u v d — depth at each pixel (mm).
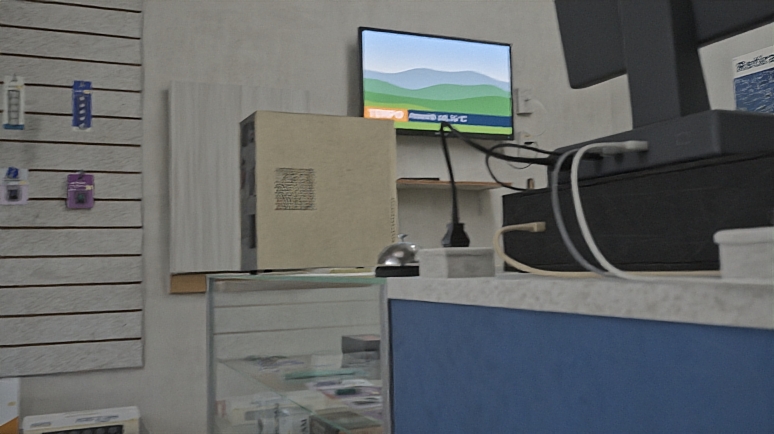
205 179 2782
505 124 3295
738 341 452
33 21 2608
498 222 3346
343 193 1975
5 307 2512
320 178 1949
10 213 2537
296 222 1912
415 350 862
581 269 785
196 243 2748
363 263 1986
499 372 697
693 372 484
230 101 2846
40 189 2580
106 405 2635
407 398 881
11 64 2570
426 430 835
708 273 584
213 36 2880
